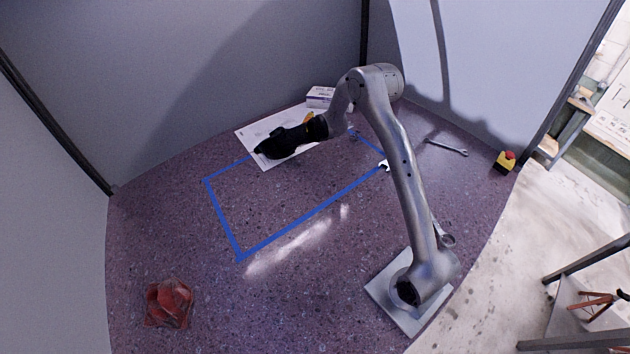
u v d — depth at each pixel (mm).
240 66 757
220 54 678
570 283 733
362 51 1058
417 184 294
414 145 753
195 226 552
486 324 877
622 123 1034
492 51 551
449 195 582
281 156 680
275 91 930
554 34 347
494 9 461
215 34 620
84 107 449
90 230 447
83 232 410
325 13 813
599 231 1063
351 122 873
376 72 272
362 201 592
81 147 498
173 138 748
